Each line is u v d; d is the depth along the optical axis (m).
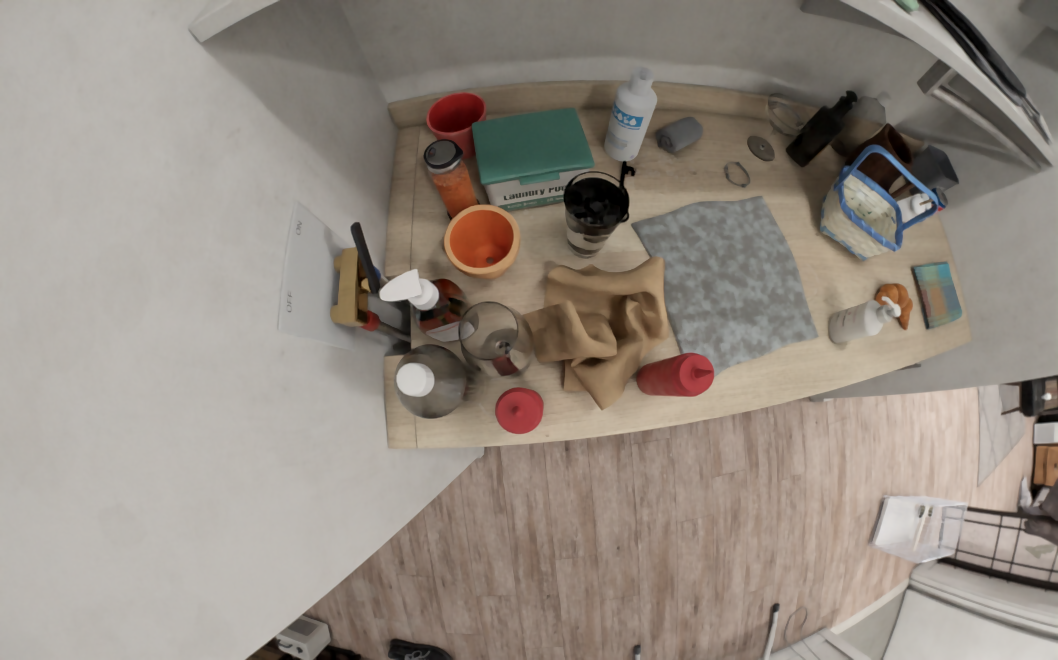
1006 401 1.285
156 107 0.127
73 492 0.059
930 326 0.539
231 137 0.217
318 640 1.022
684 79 0.595
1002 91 0.145
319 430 0.347
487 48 0.510
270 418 0.267
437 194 0.620
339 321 0.390
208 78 0.171
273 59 0.251
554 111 0.526
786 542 1.242
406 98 0.598
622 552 1.272
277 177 0.295
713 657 1.101
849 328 0.496
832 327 0.544
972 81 0.154
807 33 0.418
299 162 0.333
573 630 1.181
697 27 0.462
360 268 0.409
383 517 0.453
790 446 1.355
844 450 1.333
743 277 0.577
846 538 1.215
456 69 0.548
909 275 0.584
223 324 0.222
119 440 0.105
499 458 1.373
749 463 1.346
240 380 0.235
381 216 0.587
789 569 1.204
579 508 1.323
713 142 0.649
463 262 0.515
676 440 1.380
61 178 0.063
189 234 0.183
